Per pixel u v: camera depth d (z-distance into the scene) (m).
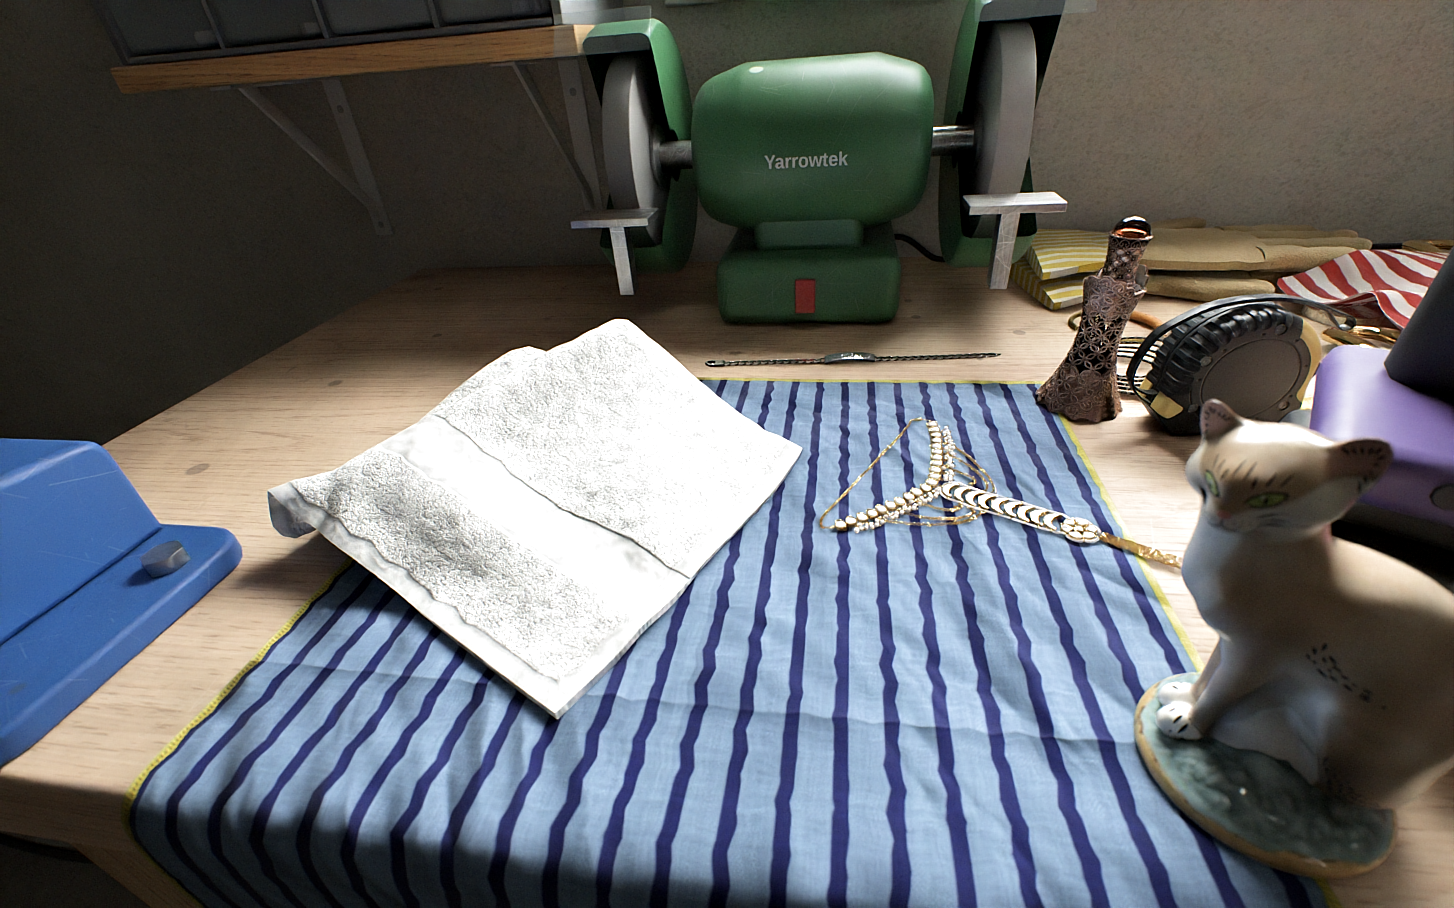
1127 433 0.360
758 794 0.201
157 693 0.254
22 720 0.233
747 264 0.506
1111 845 0.181
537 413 0.345
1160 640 0.240
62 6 0.674
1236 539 0.156
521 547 0.287
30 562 0.269
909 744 0.212
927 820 0.190
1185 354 0.331
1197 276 0.519
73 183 0.789
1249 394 0.335
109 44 0.688
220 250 0.808
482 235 0.739
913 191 0.478
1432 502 0.195
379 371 0.512
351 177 0.726
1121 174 0.602
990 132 0.444
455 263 0.765
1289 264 0.492
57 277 0.873
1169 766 0.193
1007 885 0.173
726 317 0.532
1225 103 0.559
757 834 0.191
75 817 0.236
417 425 0.327
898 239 0.622
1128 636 0.243
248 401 0.481
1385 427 0.209
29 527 0.268
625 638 0.252
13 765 0.231
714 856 0.187
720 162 0.476
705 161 0.480
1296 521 0.143
